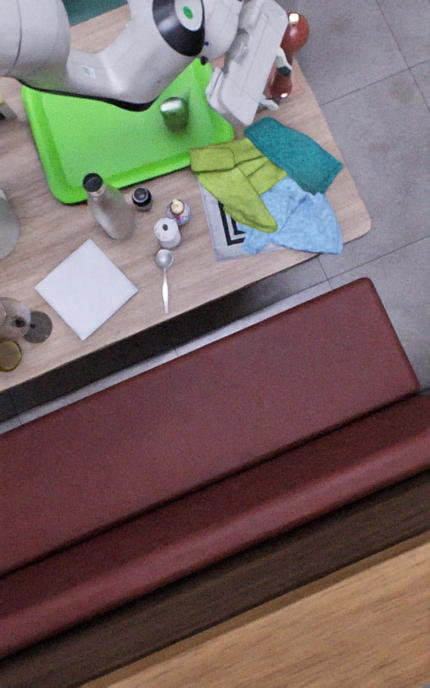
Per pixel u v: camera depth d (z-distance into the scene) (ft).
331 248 3.713
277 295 6.193
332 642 2.259
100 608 3.229
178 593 3.166
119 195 3.230
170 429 4.608
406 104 6.382
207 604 2.824
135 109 2.645
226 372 4.648
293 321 4.683
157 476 4.575
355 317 4.684
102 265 3.759
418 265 6.217
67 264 3.741
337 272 6.214
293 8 5.598
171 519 3.956
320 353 4.659
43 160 3.759
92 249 3.772
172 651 2.315
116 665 2.573
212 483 4.615
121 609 3.315
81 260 3.758
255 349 4.664
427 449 3.294
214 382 4.641
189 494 4.628
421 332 6.151
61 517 4.549
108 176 3.806
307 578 2.617
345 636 2.261
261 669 2.251
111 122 3.841
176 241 3.658
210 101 2.752
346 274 6.211
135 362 6.134
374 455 3.333
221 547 3.249
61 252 3.775
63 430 4.611
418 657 2.253
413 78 6.409
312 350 4.661
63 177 3.799
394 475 3.286
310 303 4.709
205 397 4.630
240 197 3.705
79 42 3.907
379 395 4.626
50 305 3.715
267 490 3.571
